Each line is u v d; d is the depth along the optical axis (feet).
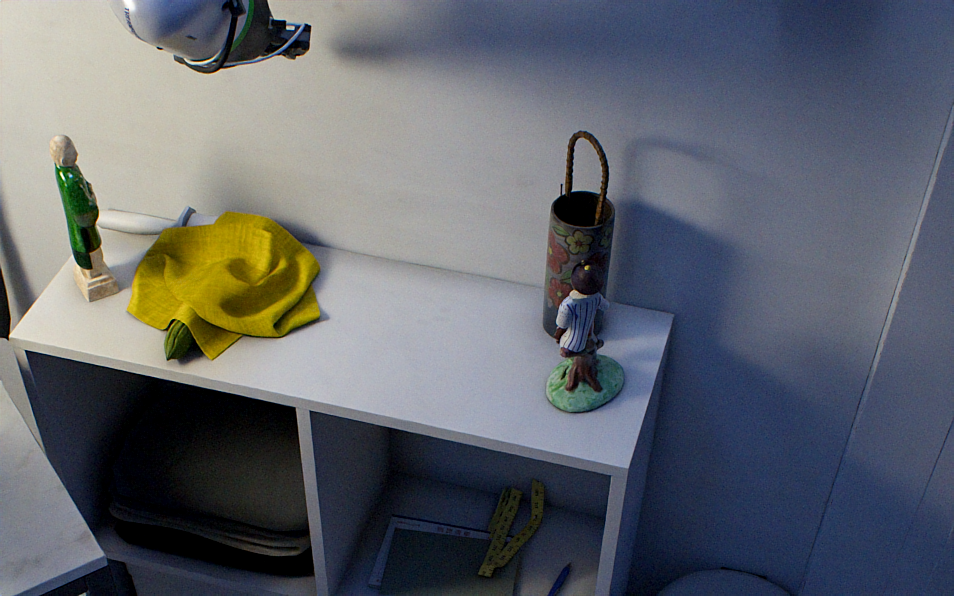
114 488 6.111
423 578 6.137
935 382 5.108
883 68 4.366
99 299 5.472
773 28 4.381
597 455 4.891
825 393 5.481
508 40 4.712
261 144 5.386
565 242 4.924
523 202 5.224
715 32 4.455
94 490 6.281
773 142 4.700
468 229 5.403
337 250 5.672
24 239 6.201
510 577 6.138
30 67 5.424
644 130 4.823
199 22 3.776
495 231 5.371
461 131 5.061
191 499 5.988
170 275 5.502
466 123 5.027
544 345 5.278
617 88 4.728
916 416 5.260
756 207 4.923
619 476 4.894
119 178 5.745
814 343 5.308
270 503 5.973
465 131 5.056
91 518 6.318
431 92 4.969
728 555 6.392
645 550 6.544
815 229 4.915
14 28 5.296
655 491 6.216
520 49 4.725
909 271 4.775
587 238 4.888
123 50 5.228
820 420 5.596
